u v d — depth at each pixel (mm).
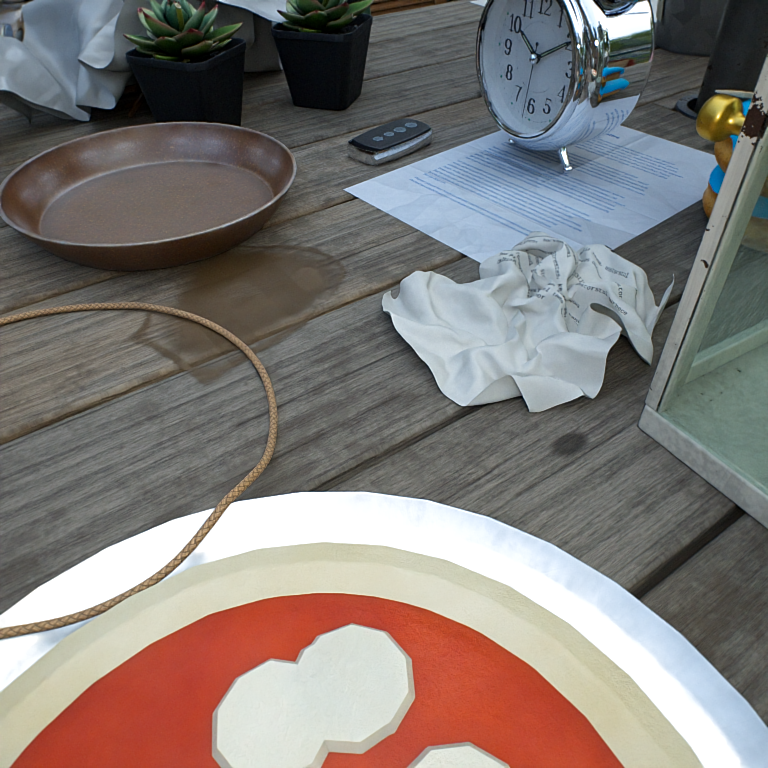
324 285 358
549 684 181
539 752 167
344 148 500
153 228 398
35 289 360
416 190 444
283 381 300
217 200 425
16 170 408
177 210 415
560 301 312
